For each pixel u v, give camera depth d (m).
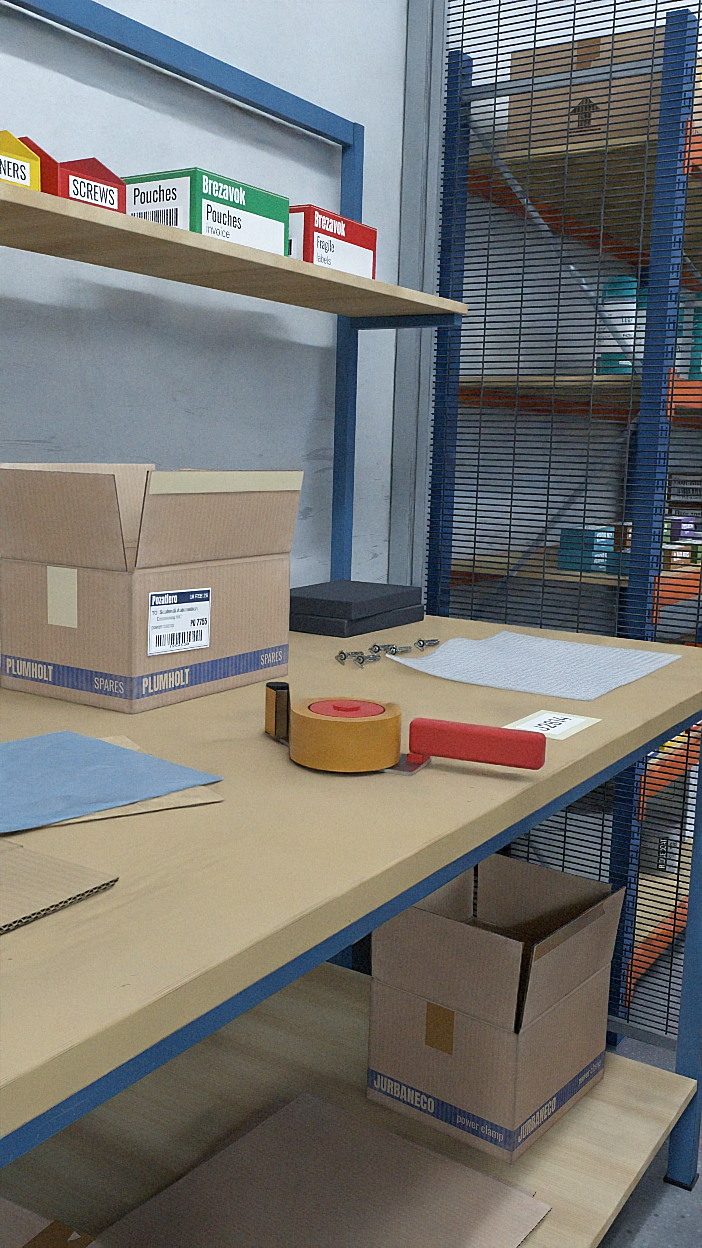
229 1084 1.811
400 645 1.789
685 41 2.053
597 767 1.207
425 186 2.266
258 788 1.024
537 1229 1.494
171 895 0.777
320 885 0.803
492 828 0.995
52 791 0.988
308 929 0.761
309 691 1.435
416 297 1.843
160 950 0.693
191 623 1.349
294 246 1.656
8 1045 0.579
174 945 0.700
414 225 2.277
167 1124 1.700
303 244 1.648
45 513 1.304
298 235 1.651
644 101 2.245
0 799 0.962
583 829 2.491
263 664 1.481
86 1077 0.595
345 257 1.733
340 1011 2.055
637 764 2.263
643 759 2.297
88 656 1.309
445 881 1.008
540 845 2.529
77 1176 1.574
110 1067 0.610
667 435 2.202
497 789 1.043
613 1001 2.336
